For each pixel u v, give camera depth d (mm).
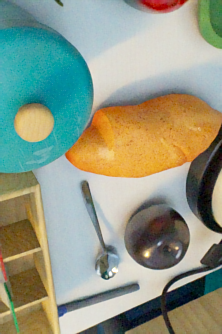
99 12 325
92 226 442
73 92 249
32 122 224
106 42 340
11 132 242
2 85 227
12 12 256
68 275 466
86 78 250
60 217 417
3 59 222
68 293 482
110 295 505
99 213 437
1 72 224
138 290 538
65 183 397
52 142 260
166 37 362
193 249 542
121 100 376
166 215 428
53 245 433
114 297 508
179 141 358
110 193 429
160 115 355
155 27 352
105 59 348
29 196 348
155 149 352
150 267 427
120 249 481
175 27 360
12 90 229
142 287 538
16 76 227
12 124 239
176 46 371
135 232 427
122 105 379
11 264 413
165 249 427
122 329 564
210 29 350
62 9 311
